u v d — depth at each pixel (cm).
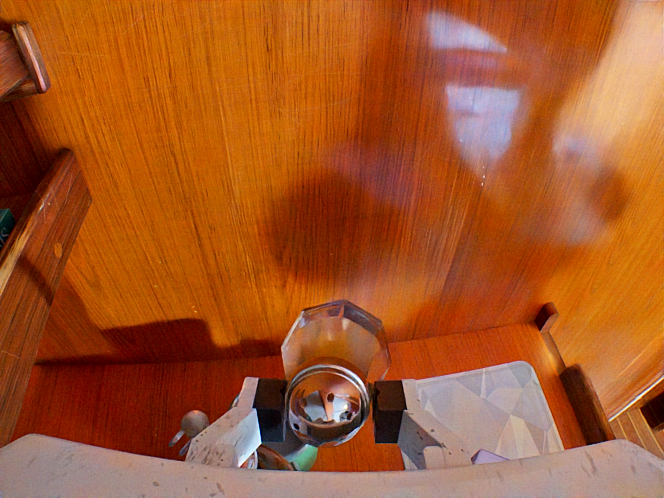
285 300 41.7
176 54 23.1
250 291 40.0
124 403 43.1
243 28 22.7
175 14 21.3
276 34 23.3
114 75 23.2
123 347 44.4
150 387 44.9
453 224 37.2
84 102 24.0
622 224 41.0
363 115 28.3
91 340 42.8
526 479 8.9
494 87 27.6
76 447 9.4
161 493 8.5
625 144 32.5
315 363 13.0
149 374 46.2
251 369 47.4
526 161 32.9
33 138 24.8
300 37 23.7
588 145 32.3
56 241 23.6
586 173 34.7
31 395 42.2
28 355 18.8
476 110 28.9
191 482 8.9
